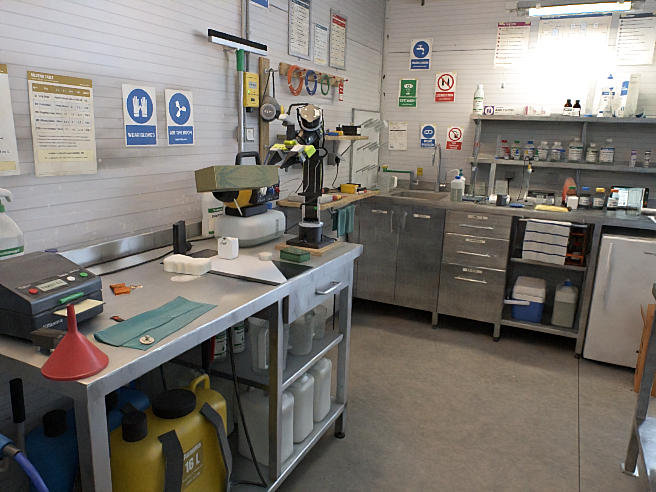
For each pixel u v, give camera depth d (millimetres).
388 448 2132
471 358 3011
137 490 1192
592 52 3158
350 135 3015
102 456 974
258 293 1391
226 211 1929
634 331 2826
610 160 3131
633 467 2019
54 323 1063
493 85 3456
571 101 3266
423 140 3738
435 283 3339
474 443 2187
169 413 1315
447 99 3604
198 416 1356
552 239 2902
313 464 2014
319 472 1969
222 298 1341
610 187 3263
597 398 2600
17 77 1361
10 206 1390
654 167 3092
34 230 1462
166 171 1908
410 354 3036
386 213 3396
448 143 3661
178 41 1877
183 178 1997
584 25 3149
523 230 3553
